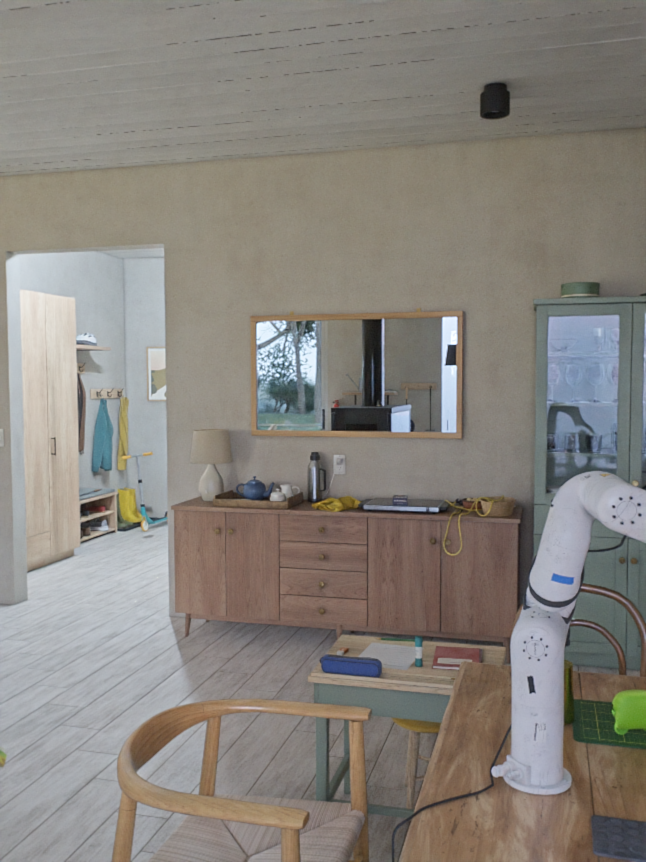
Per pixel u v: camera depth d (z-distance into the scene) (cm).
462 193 480.7
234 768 329.6
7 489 570.0
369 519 460.5
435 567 452.6
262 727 368.6
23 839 279.6
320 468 501.3
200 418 530.5
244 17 316.3
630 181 457.3
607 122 446.0
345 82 384.8
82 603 577.4
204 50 347.7
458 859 132.1
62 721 376.1
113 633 507.7
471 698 199.1
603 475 152.0
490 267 479.0
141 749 190.3
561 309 433.7
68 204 545.6
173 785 316.0
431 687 257.3
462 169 479.9
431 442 493.6
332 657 269.1
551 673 152.6
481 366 483.6
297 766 331.2
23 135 466.6
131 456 863.4
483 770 162.3
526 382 477.6
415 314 488.8
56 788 314.1
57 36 333.7
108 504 847.6
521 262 474.5
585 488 153.2
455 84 387.9
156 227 530.6
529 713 153.9
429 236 486.9
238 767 330.5
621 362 427.6
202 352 527.6
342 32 330.3
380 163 491.8
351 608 466.2
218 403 526.8
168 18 317.4
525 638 152.7
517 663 154.7
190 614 498.2
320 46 343.7
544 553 152.9
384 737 357.9
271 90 395.2
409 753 310.8
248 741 354.3
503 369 480.5
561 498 154.2
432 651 291.4
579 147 463.0
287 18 317.5
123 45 342.5
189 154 505.4
